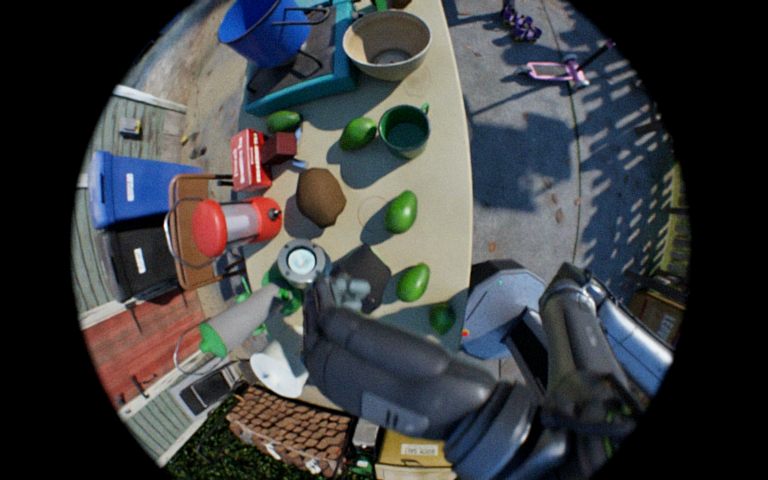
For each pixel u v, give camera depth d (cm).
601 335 10.2
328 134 38.5
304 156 40.4
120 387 55.5
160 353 104.0
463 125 33.7
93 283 53.7
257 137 36.3
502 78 80.2
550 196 92.2
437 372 8.5
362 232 42.1
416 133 35.4
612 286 92.0
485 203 101.3
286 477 102.4
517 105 83.2
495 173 96.6
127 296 60.7
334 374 10.2
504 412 6.0
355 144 34.5
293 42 21.9
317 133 38.8
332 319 10.7
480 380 7.9
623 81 52.1
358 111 36.4
